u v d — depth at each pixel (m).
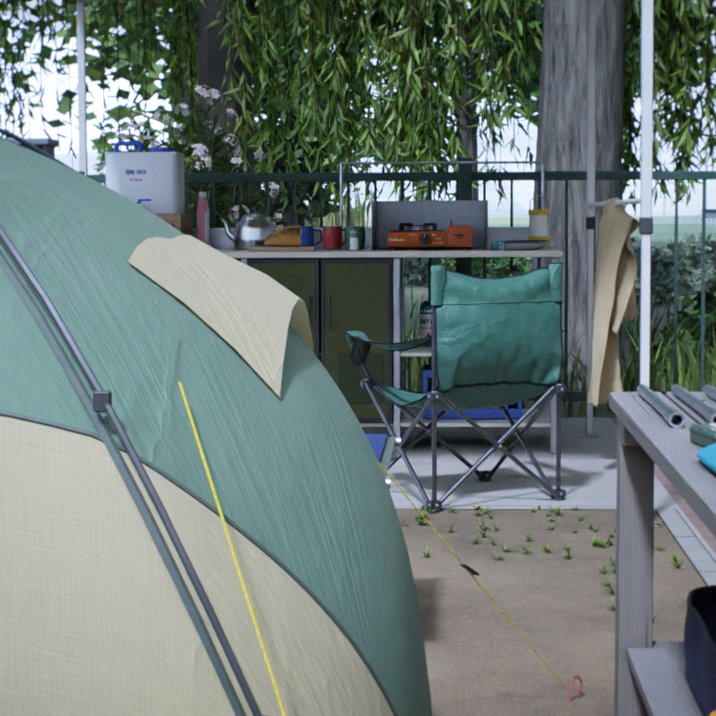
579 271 8.994
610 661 3.613
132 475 1.781
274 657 1.821
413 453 6.811
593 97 7.162
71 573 1.740
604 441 7.141
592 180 7.190
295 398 2.096
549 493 5.811
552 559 4.693
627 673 3.012
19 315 1.827
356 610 1.976
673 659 2.927
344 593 1.962
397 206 7.190
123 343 1.883
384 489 2.350
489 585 4.367
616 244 5.991
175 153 7.062
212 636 1.768
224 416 1.923
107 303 1.913
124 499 1.772
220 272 2.182
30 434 1.775
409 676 2.111
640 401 2.920
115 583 1.747
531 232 7.174
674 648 3.001
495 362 5.509
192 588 1.772
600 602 4.167
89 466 1.774
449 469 6.376
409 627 2.185
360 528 2.073
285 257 6.755
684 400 2.854
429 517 5.361
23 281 1.856
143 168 7.065
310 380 2.197
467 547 4.871
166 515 1.750
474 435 7.361
